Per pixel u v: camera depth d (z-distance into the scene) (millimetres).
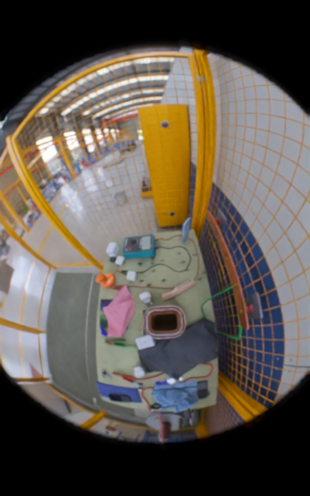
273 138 101
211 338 335
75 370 560
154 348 354
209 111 221
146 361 325
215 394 141
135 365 313
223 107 195
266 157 173
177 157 934
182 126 656
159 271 595
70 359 661
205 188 575
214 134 306
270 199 226
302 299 96
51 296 1251
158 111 532
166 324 432
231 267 328
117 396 168
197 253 626
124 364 315
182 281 546
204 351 307
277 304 195
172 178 1136
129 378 263
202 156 443
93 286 1343
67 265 1425
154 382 249
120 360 328
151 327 350
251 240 370
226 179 471
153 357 331
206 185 551
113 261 641
